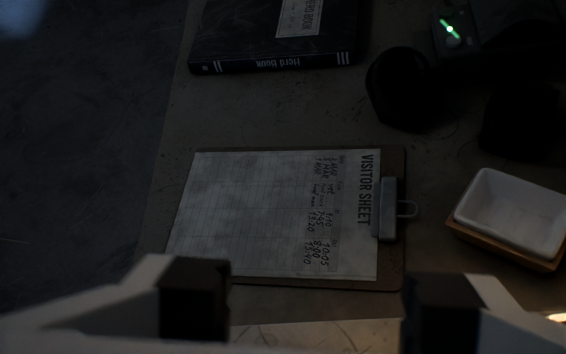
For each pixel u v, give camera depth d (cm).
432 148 79.0
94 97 223.0
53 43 252.5
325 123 86.0
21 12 274.7
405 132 81.8
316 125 86.2
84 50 244.6
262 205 77.9
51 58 245.5
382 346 47.8
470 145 78.0
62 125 216.0
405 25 96.7
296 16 99.3
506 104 75.3
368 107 86.4
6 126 222.0
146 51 235.7
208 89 96.4
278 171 81.2
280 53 94.0
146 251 77.5
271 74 95.7
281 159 82.5
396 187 74.3
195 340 8.5
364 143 82.0
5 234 186.6
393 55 84.3
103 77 230.1
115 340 5.1
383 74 84.0
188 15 111.5
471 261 67.3
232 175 82.4
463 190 73.7
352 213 74.1
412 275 9.3
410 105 79.1
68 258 175.3
